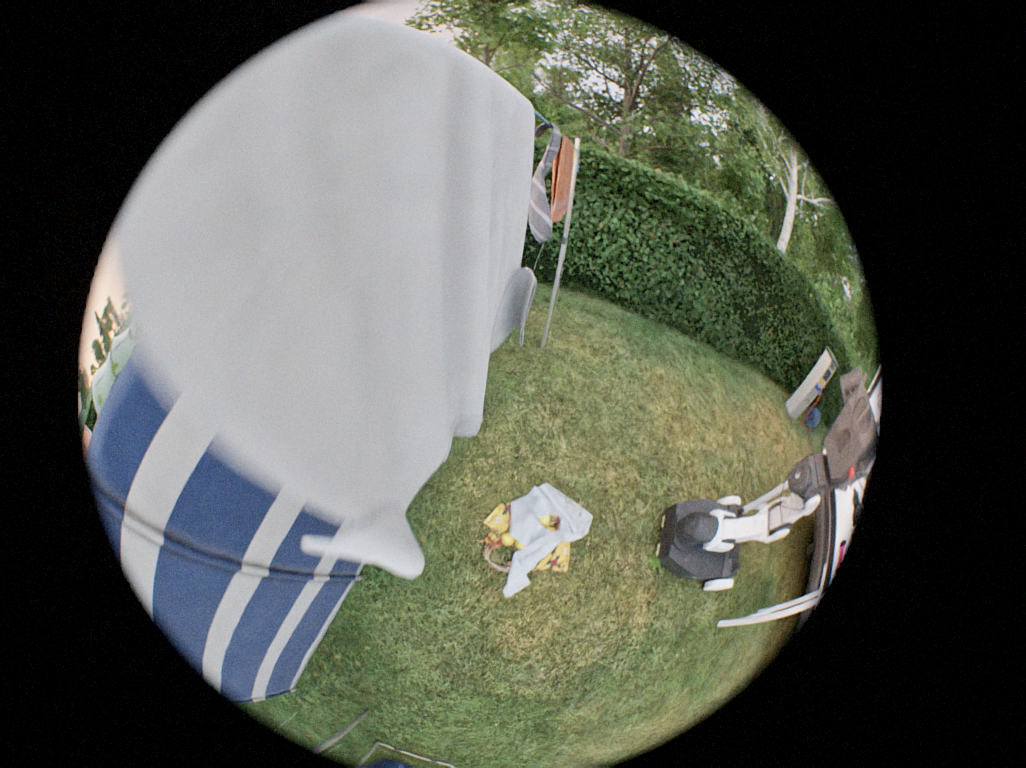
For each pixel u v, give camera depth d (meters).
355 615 0.752
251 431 0.070
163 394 0.148
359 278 0.129
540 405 1.567
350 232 0.104
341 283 0.111
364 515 0.176
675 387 1.671
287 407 0.089
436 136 0.098
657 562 0.885
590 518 1.101
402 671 0.573
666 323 2.167
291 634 0.413
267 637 0.297
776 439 1.234
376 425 0.198
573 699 0.424
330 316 0.107
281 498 0.426
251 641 0.222
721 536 0.665
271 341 0.074
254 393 0.070
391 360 0.204
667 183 1.168
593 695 0.410
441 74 0.062
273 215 0.054
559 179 0.533
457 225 0.189
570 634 0.715
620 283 2.073
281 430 0.086
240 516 0.308
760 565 0.586
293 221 0.063
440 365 0.260
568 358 1.814
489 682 0.559
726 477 1.130
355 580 0.828
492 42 0.506
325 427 0.120
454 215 0.180
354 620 0.722
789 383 1.463
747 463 1.156
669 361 1.869
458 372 0.345
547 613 0.802
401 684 0.516
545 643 0.697
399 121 0.076
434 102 0.077
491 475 1.277
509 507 1.153
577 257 2.119
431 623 0.774
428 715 0.380
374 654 0.620
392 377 0.216
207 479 0.235
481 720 0.371
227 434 0.059
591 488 1.211
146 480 0.096
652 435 1.403
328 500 0.128
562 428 1.458
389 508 0.251
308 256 0.079
